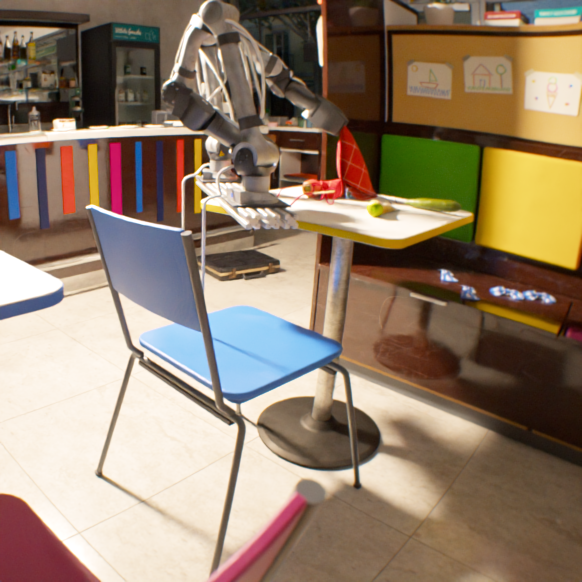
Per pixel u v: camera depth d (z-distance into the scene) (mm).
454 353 1505
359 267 1835
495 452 1330
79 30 4801
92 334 2344
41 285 690
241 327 1275
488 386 1412
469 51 1599
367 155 1960
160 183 3131
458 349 1490
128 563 1072
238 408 1656
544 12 1391
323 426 1501
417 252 2003
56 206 2730
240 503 1263
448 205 1208
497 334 1364
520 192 1535
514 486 1163
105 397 1808
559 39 1307
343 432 1491
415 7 3633
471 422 1506
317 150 4471
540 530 985
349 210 1236
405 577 946
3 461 1441
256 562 197
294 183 5075
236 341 1196
